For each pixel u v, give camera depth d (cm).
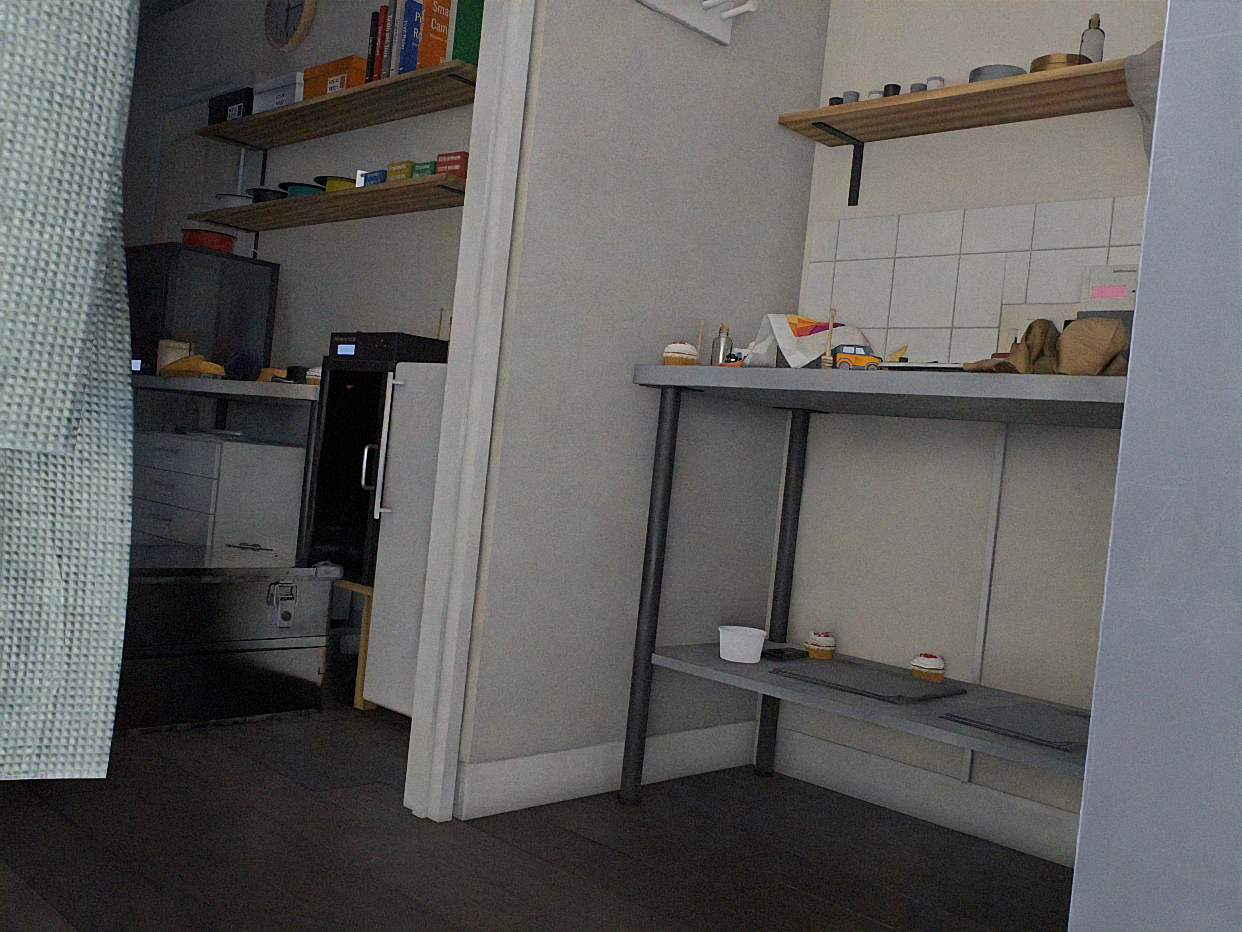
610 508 228.1
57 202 15.5
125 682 236.2
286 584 260.7
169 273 385.3
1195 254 24.6
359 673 281.7
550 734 221.3
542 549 215.9
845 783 249.1
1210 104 24.6
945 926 179.5
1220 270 24.3
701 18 232.7
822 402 225.4
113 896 159.2
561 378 215.9
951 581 236.5
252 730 251.4
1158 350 25.0
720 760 257.9
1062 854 215.9
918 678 221.6
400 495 267.8
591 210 217.9
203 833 186.7
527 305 208.4
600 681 230.1
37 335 15.6
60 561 17.3
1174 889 24.1
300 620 266.2
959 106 226.8
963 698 211.0
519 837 200.2
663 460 224.4
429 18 341.5
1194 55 24.9
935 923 180.3
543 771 218.8
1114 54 220.0
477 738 208.3
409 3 346.6
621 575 231.9
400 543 266.6
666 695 244.9
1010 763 225.4
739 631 233.5
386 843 190.7
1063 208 224.5
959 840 224.5
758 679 208.9
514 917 166.1
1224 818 23.5
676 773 247.2
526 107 207.9
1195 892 23.8
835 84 264.2
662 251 232.8
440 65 328.6
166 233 506.0
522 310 207.7
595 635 228.0
